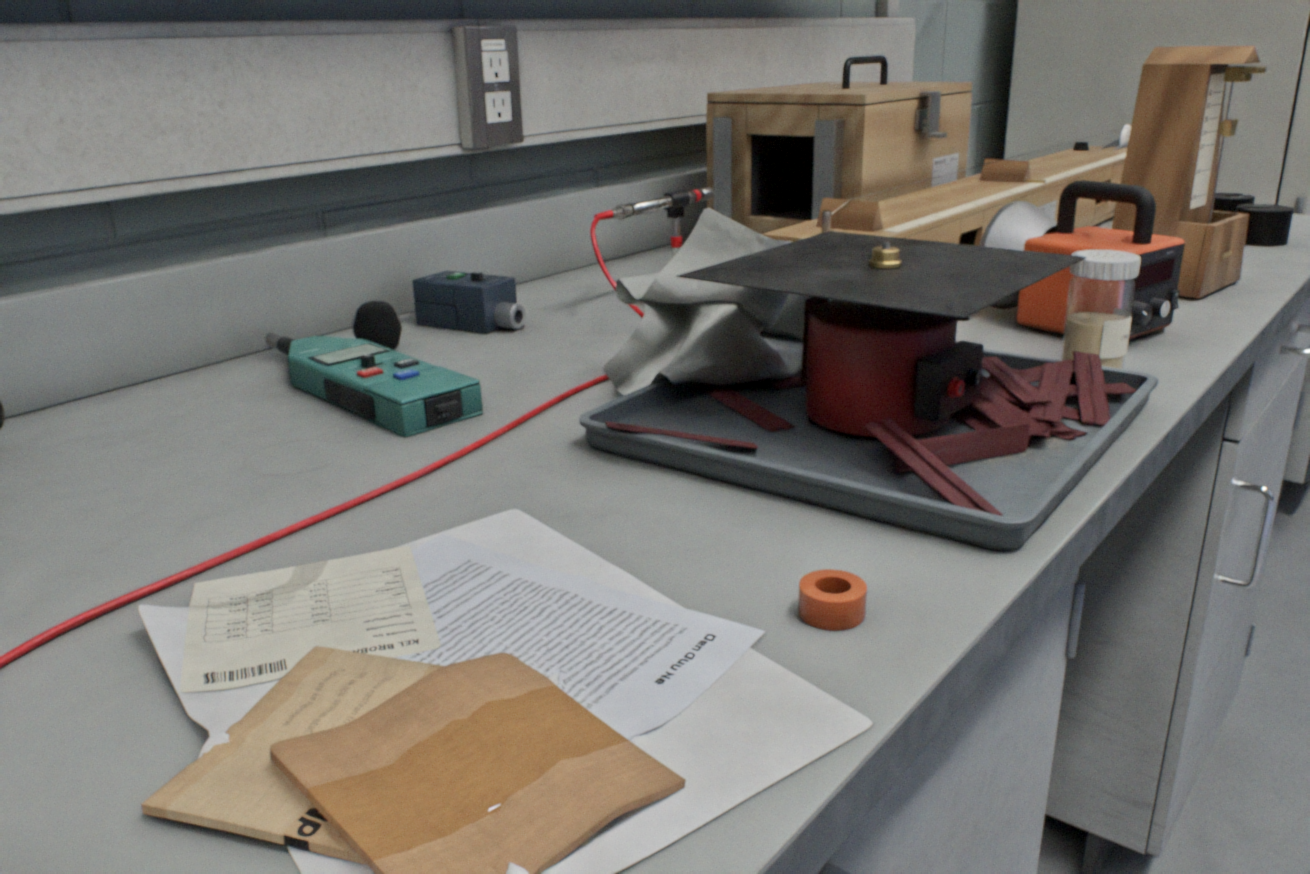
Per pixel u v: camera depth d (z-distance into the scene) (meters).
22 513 0.642
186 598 0.536
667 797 0.384
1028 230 0.967
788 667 0.462
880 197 1.247
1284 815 1.640
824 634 0.487
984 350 0.836
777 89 1.321
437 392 0.757
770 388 0.818
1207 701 1.477
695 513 0.615
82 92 0.782
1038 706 0.723
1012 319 1.008
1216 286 1.077
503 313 1.007
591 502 0.634
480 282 1.013
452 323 1.026
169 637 0.485
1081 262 0.801
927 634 0.485
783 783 0.391
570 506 0.630
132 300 0.870
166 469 0.704
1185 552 1.278
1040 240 0.934
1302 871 1.530
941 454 0.652
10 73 0.742
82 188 0.796
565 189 1.277
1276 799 1.674
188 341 0.916
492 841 0.355
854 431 0.701
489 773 0.383
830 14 1.663
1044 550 0.559
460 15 1.100
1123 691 1.384
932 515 0.572
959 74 2.080
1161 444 0.709
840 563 0.552
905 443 0.637
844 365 0.690
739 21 1.401
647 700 0.439
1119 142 1.678
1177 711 1.348
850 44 1.633
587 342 0.973
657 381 0.783
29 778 0.405
